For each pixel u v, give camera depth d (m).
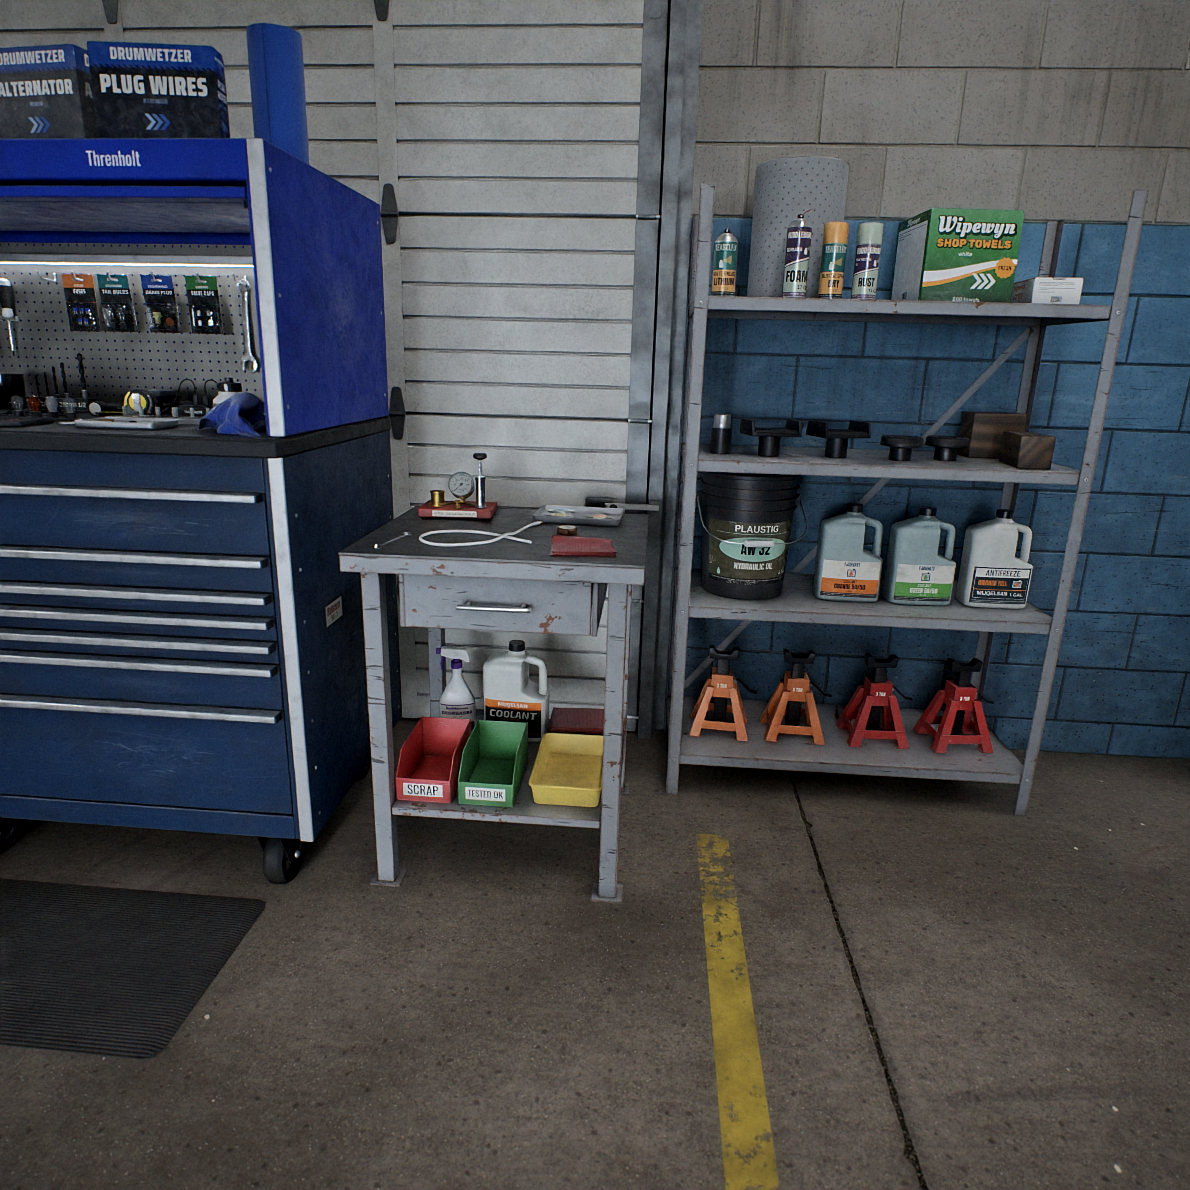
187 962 1.758
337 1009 1.653
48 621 1.799
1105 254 2.410
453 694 2.350
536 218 2.461
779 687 2.638
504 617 1.844
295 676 1.780
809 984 1.753
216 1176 1.309
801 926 1.934
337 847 2.198
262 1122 1.404
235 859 2.133
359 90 2.402
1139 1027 1.655
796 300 2.093
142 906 1.931
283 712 1.815
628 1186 1.312
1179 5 2.223
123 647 1.802
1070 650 2.751
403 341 2.593
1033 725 2.354
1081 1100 1.485
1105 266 2.419
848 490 2.664
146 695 1.831
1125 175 2.348
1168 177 2.340
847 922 1.952
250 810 1.893
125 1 2.387
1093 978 1.788
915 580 2.385
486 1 2.311
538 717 2.325
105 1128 1.384
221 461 1.664
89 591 1.738
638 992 1.719
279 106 1.722
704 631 2.840
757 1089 1.494
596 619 1.837
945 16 2.277
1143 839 2.328
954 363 2.529
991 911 2.003
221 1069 1.506
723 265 2.163
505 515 2.257
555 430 2.633
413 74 2.379
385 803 1.991
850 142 2.384
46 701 1.833
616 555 1.827
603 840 1.969
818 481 2.669
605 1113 1.439
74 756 1.892
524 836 2.272
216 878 2.054
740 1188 1.312
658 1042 1.593
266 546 1.707
